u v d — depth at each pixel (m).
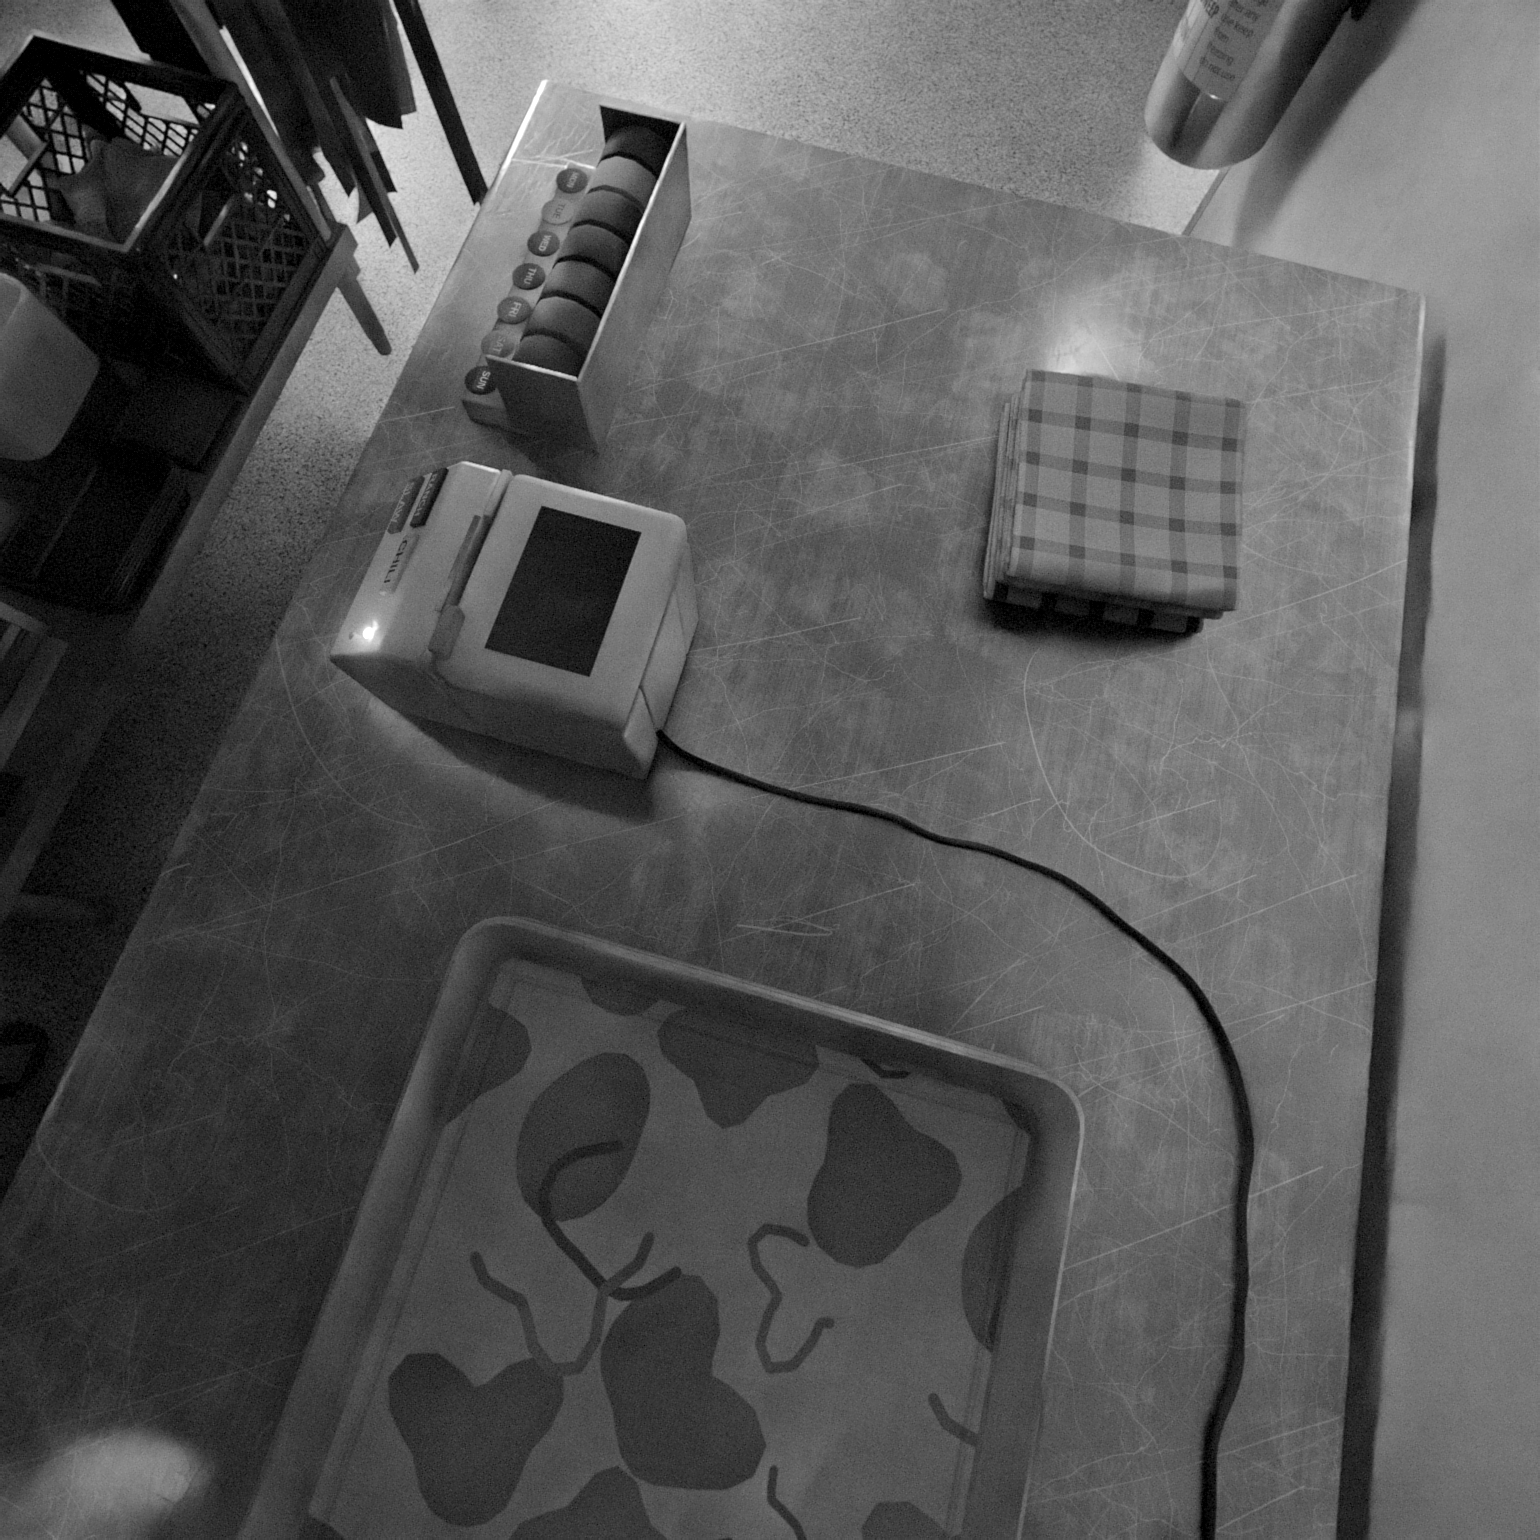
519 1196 0.377
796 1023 0.392
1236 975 0.469
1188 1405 0.412
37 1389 0.399
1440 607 0.536
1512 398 0.524
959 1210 0.381
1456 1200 0.411
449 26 1.867
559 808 0.483
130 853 1.355
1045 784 0.495
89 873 1.344
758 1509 0.348
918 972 0.464
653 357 0.568
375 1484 0.347
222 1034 0.444
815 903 0.472
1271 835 0.491
